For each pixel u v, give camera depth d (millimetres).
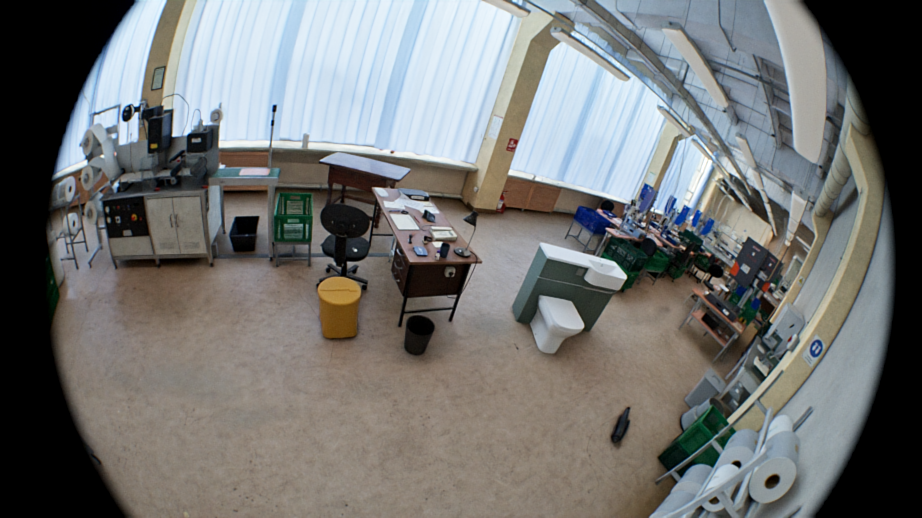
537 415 2279
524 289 3259
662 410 2604
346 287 2321
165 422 1083
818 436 541
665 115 3562
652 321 4214
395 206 3059
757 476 612
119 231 1555
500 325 3157
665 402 2719
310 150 4018
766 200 4549
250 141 3722
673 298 5311
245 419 1463
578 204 7901
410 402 2080
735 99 4405
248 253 2818
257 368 1821
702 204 11211
